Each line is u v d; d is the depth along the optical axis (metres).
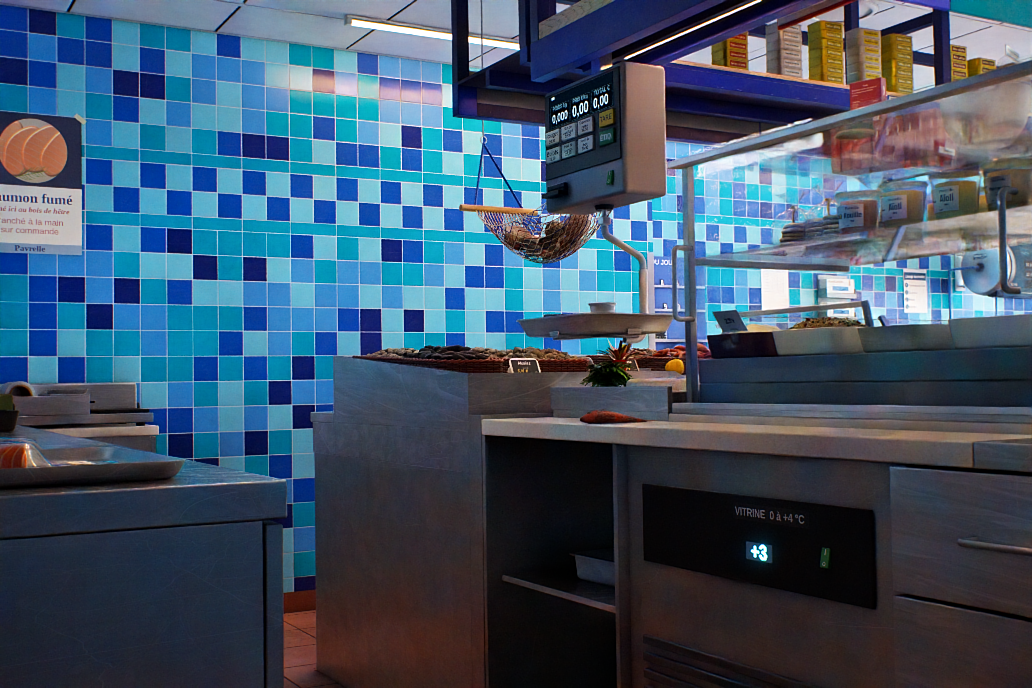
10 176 4.612
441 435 3.214
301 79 5.225
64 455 1.494
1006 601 1.637
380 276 5.377
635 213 6.098
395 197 5.429
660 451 2.389
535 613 3.051
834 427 2.211
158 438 4.858
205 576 1.150
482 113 3.502
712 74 3.419
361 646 3.713
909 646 1.788
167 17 4.825
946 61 3.926
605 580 2.819
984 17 4.008
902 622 1.800
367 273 5.345
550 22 3.009
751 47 5.399
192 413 4.930
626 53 2.995
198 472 1.311
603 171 2.853
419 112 5.506
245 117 5.092
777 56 3.646
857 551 1.911
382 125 5.410
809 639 2.015
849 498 1.935
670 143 6.968
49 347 4.662
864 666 1.905
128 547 1.116
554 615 3.079
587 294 5.932
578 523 3.126
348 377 3.819
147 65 4.894
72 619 1.088
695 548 2.279
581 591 2.747
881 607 1.874
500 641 2.997
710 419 2.532
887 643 1.862
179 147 4.946
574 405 3.010
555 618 3.080
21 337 4.612
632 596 2.473
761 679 2.103
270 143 5.143
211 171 5.010
